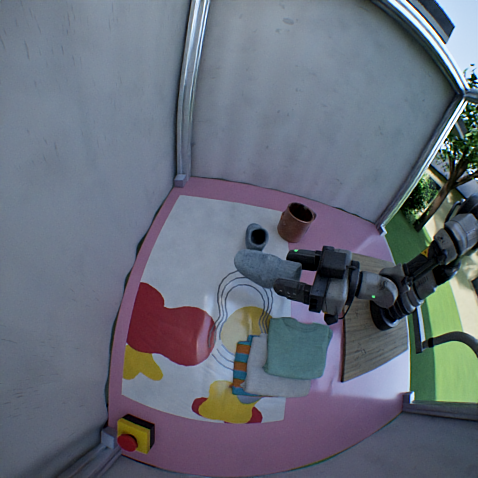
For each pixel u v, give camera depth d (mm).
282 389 231
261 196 595
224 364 277
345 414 180
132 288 333
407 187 410
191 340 297
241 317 346
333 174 534
